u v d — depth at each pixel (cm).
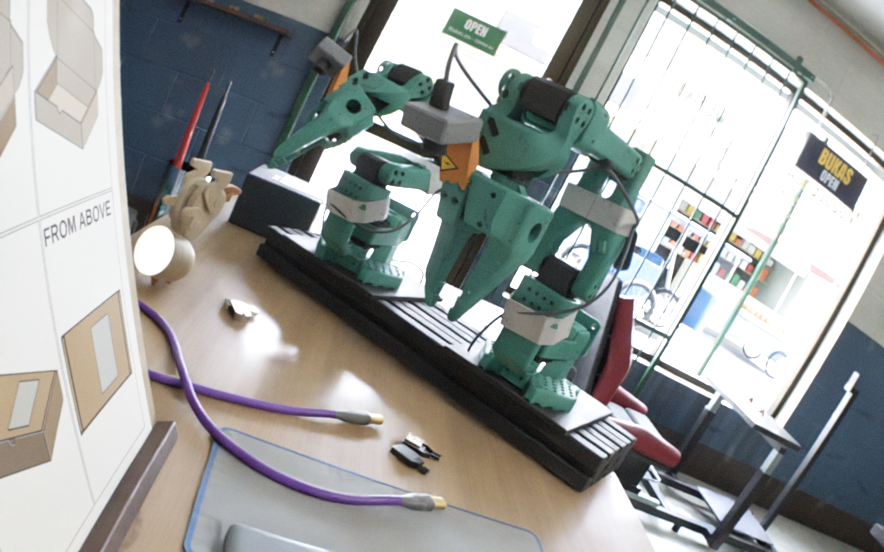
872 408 353.7
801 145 287.5
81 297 27.9
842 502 379.2
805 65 276.9
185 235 59.2
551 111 42.0
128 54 262.4
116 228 31.8
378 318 73.6
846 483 373.5
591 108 42.1
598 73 278.4
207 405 47.1
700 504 329.0
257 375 54.8
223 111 276.7
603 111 44.1
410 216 80.0
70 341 26.8
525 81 43.0
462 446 60.9
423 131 39.3
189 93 272.2
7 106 20.1
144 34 259.4
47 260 24.5
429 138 39.2
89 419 28.6
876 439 362.6
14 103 20.5
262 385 53.7
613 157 49.2
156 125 276.4
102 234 30.0
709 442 354.1
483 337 78.8
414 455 53.8
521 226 43.1
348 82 64.2
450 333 74.1
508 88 44.4
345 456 50.0
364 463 50.4
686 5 269.8
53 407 25.1
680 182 291.7
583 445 62.1
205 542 34.4
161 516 34.7
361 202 68.8
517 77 43.1
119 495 30.6
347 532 41.3
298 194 89.2
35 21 20.9
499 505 54.0
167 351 51.0
